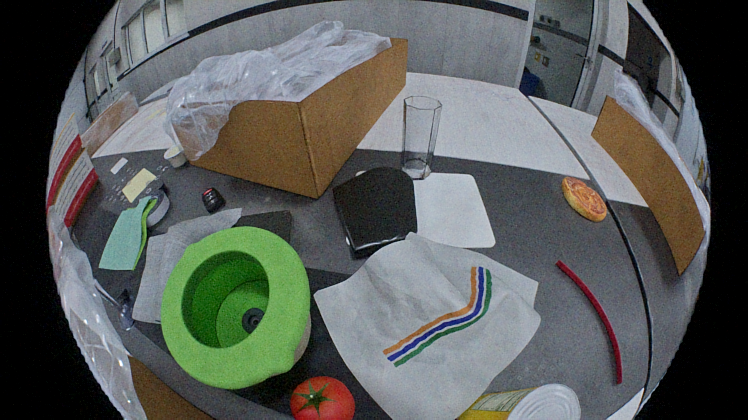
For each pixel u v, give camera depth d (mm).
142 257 282
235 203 374
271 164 355
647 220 333
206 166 437
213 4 1450
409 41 1746
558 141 540
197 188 404
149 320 210
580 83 1708
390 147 482
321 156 350
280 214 332
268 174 376
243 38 1780
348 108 393
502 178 419
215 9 1499
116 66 1685
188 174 439
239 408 165
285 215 331
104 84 1914
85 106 1955
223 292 231
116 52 1419
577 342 203
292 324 157
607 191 401
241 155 366
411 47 1783
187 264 184
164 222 340
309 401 153
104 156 597
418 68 1916
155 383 131
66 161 223
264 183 399
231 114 304
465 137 518
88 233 295
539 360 199
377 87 498
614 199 384
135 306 214
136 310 211
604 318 210
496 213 358
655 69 1568
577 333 211
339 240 326
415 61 1872
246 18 1624
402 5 1518
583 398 146
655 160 323
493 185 405
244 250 201
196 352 130
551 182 415
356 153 468
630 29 1819
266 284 252
